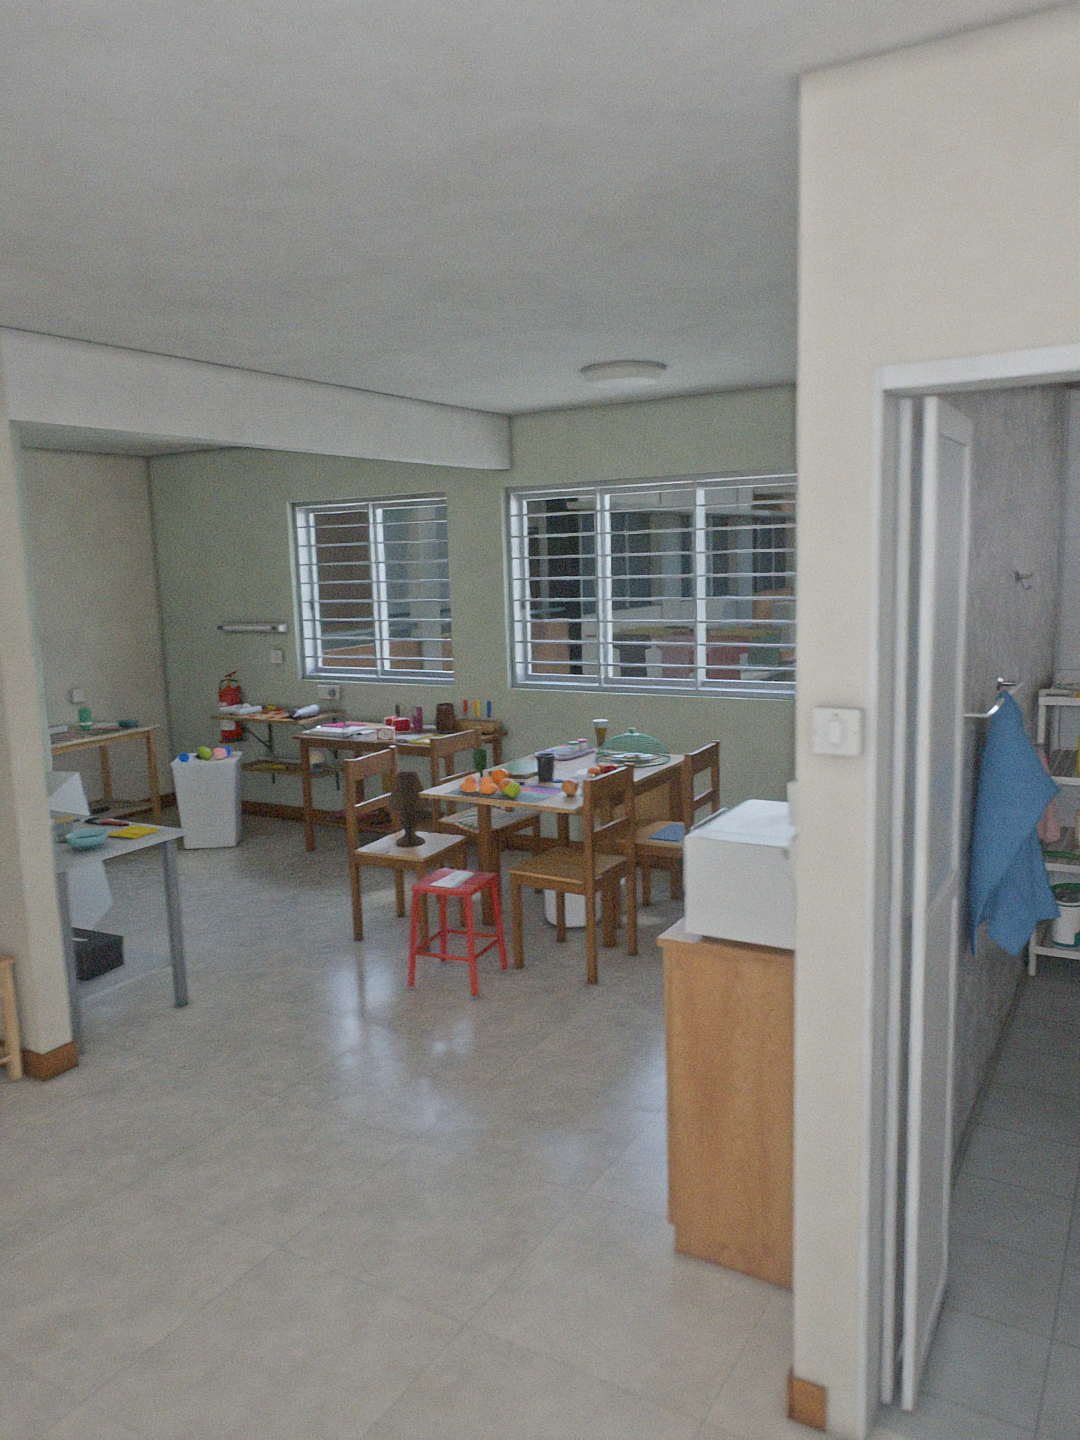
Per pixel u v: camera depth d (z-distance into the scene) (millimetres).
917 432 2009
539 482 6204
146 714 7946
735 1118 2640
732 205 2548
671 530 5887
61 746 6650
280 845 6930
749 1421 2238
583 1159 3226
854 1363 2155
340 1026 4203
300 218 2541
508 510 6395
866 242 1840
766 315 3766
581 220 2625
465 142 2108
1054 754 4817
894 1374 2277
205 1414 2303
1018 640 3833
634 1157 3228
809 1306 2188
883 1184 2324
